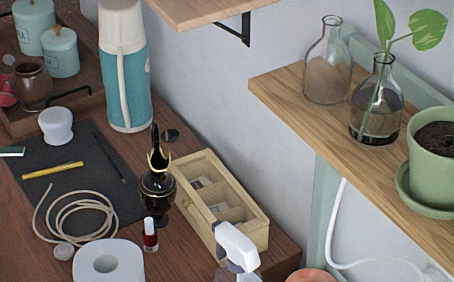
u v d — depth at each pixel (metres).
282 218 1.516
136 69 1.606
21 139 1.690
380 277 1.281
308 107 1.026
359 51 1.067
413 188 0.886
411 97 1.005
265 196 1.547
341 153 0.957
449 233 0.856
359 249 1.308
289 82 1.069
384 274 1.267
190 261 1.427
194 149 1.664
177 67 1.704
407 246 1.184
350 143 0.971
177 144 1.677
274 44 1.317
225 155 1.645
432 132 0.872
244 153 1.562
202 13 1.186
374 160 0.947
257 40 1.362
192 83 1.664
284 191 1.470
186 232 1.482
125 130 1.698
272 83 1.067
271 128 1.428
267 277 1.451
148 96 1.681
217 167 1.507
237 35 1.370
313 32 1.205
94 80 1.842
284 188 1.465
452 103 0.957
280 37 1.293
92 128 1.712
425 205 0.883
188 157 1.530
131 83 1.621
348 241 1.330
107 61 1.594
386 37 0.924
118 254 1.312
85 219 1.503
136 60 1.594
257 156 1.517
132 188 1.568
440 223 0.867
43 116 1.650
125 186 1.572
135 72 1.609
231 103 1.535
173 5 1.204
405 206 0.887
